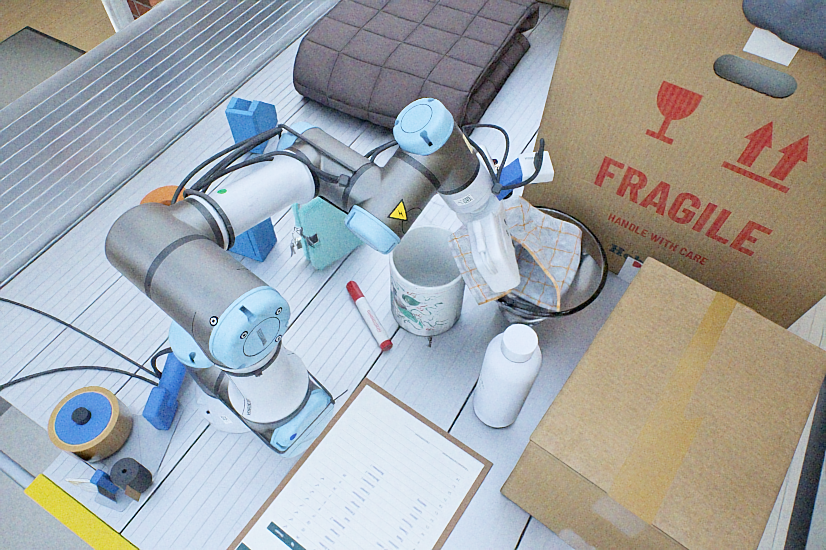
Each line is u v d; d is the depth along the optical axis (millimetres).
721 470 601
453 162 626
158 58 1063
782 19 579
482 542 773
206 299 472
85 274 1000
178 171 1135
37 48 2742
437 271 981
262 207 591
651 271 738
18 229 970
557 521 736
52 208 1009
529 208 897
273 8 1268
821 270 772
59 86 922
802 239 755
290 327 948
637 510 578
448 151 613
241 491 804
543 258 811
